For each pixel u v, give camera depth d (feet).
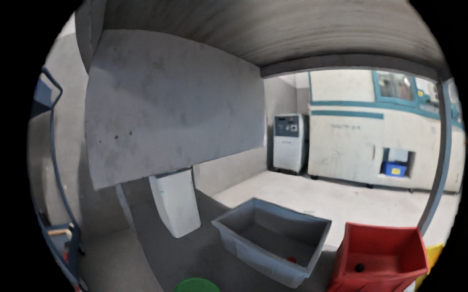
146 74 0.579
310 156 4.533
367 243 0.757
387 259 0.507
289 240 1.284
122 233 1.719
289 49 0.954
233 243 1.079
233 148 1.220
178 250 1.119
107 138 0.462
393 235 0.564
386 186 3.026
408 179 2.126
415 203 1.493
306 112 8.176
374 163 3.040
